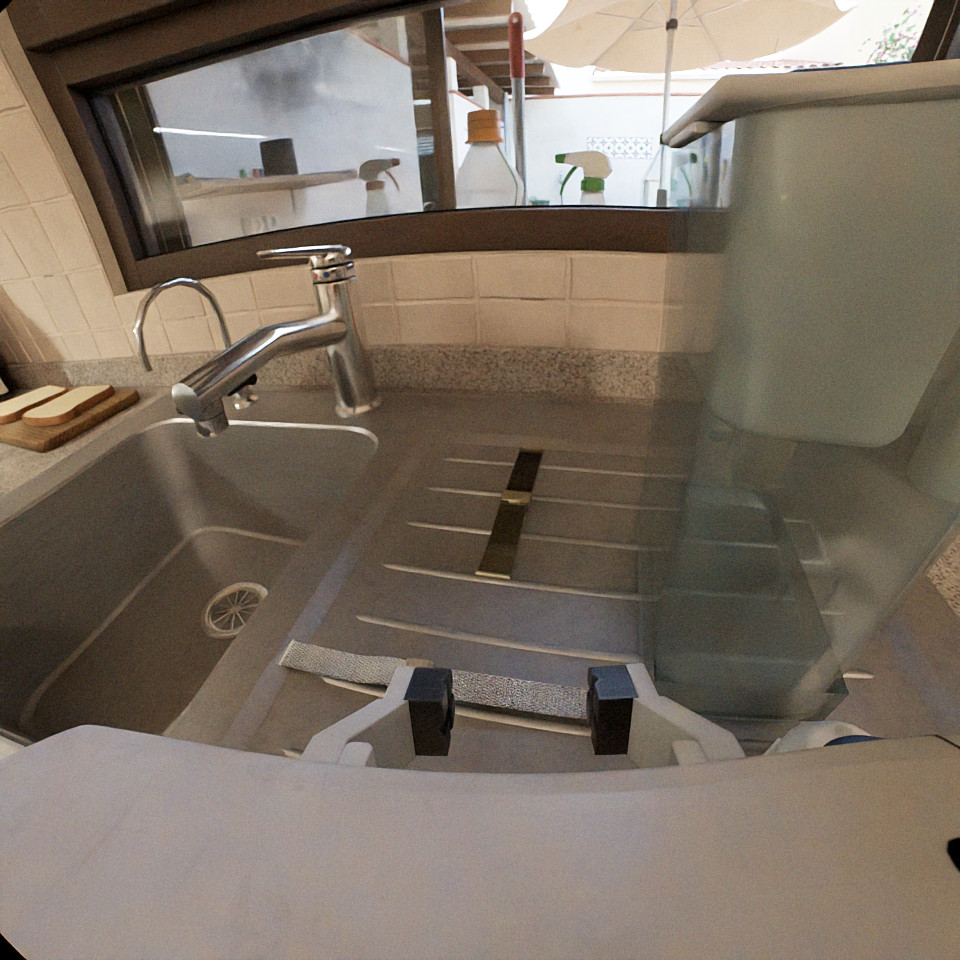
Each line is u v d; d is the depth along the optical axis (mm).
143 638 437
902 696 190
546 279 457
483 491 363
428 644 248
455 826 57
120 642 431
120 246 568
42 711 359
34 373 707
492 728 205
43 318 648
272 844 52
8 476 435
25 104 450
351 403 474
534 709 207
